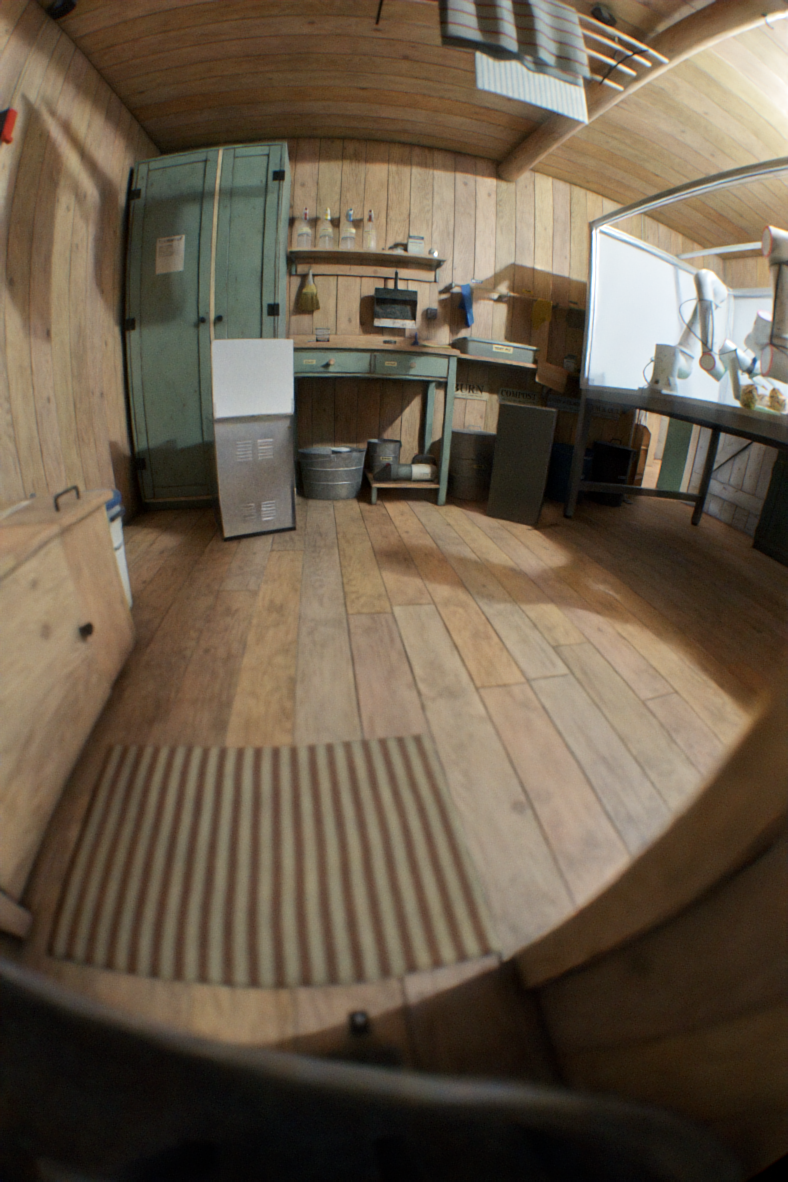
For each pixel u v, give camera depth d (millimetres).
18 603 501
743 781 150
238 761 689
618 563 1605
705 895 160
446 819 597
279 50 694
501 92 598
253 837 551
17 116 357
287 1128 147
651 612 1226
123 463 1816
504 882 490
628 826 548
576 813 590
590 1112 63
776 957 84
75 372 1267
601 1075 155
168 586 1292
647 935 198
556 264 1987
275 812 598
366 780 670
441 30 357
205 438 1899
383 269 1944
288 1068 109
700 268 1948
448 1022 303
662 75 452
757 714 150
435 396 2359
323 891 479
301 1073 106
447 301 2084
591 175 1506
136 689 838
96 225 1096
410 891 482
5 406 891
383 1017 313
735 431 1826
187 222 1368
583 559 1626
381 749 736
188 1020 278
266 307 1642
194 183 1265
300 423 2346
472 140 1428
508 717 818
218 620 1123
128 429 1837
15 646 486
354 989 349
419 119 1276
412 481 2234
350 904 462
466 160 1619
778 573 1624
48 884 395
